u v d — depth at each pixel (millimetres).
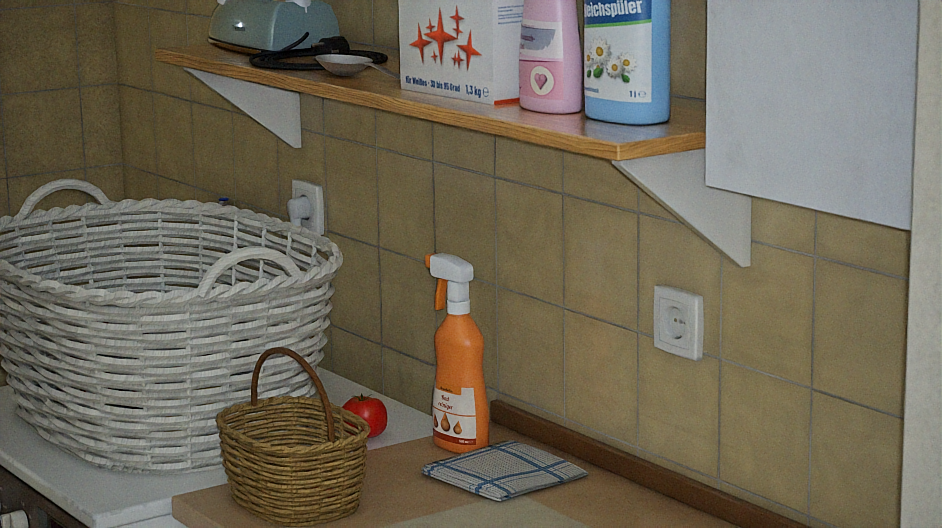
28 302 2508
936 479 1509
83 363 2431
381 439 2598
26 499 2507
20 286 2496
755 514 2204
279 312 2439
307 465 2224
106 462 2491
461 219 2646
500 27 2247
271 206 3099
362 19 2784
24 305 2501
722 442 2257
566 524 2246
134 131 3494
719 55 1910
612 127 2089
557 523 2250
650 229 2309
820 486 2129
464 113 2213
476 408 2483
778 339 2151
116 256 2905
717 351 2240
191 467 2476
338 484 2259
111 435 2467
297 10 2724
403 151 2745
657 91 2093
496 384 2634
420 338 2780
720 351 2236
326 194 2946
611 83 2105
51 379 2500
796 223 2099
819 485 2130
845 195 1794
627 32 2077
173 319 2367
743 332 2198
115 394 2421
